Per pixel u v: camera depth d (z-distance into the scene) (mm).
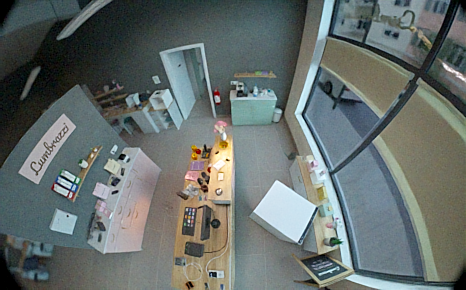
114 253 1235
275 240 1618
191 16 1595
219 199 1184
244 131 3232
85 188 977
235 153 2796
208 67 2472
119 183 1397
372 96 877
